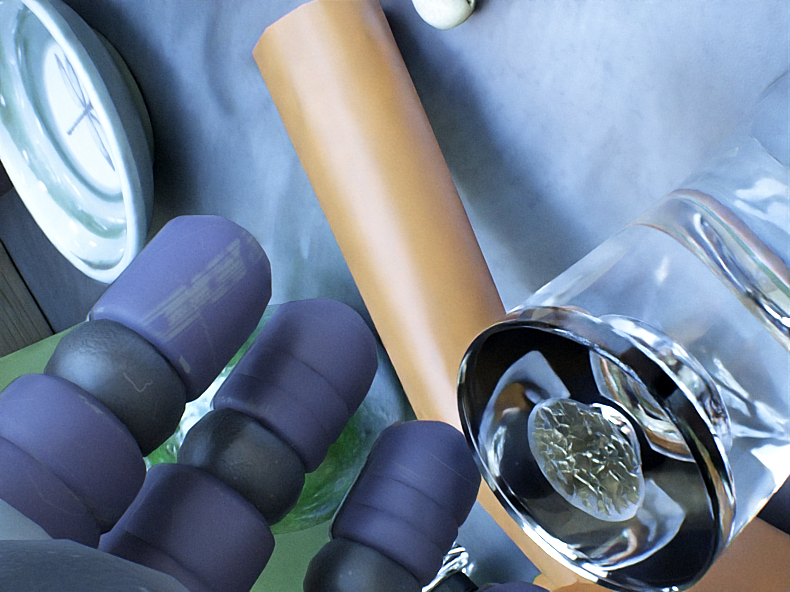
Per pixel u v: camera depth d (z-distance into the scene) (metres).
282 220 0.251
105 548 0.099
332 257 0.242
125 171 0.250
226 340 0.098
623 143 0.161
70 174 0.313
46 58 0.289
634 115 0.156
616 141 0.162
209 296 0.096
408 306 0.166
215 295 0.097
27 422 0.084
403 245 0.166
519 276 0.196
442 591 0.241
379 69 0.171
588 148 0.167
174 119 0.267
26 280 0.443
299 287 0.261
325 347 0.112
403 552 0.111
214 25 0.231
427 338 0.165
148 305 0.094
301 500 0.215
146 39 0.257
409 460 0.116
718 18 0.136
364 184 0.168
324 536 0.295
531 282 0.194
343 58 0.170
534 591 0.113
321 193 0.175
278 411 0.107
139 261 0.099
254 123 0.238
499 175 0.186
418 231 0.166
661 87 0.150
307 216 0.241
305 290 0.259
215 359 0.097
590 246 0.178
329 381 0.111
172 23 0.244
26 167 0.317
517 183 0.183
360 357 0.114
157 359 0.092
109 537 0.101
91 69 0.241
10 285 0.441
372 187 0.168
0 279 0.439
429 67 0.185
